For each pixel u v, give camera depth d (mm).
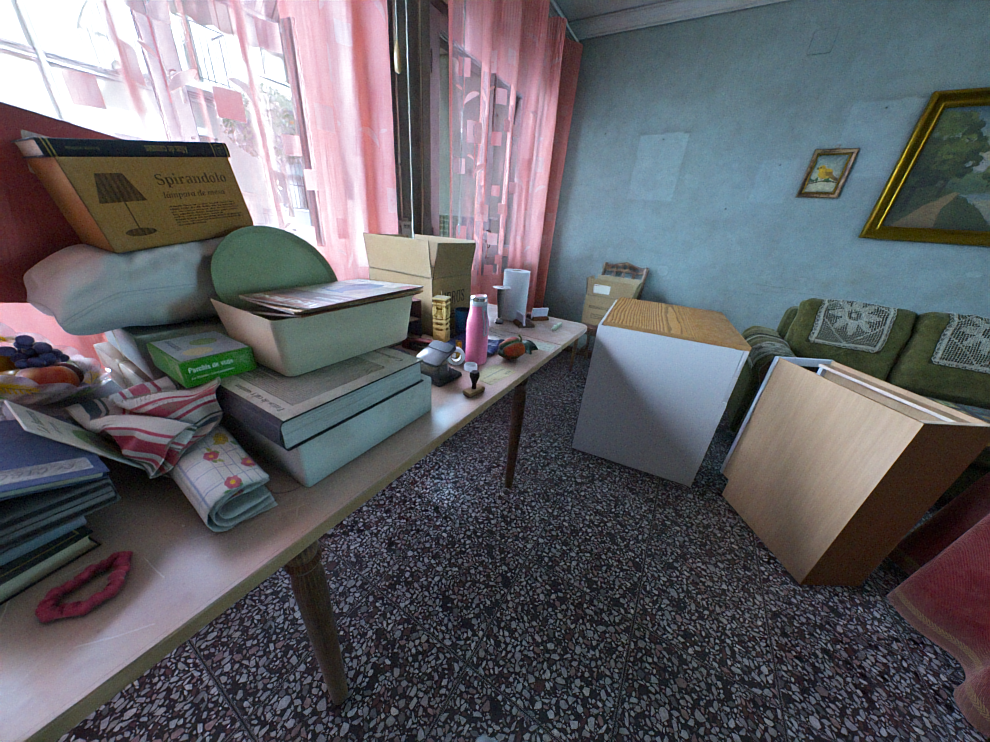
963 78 1708
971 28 1651
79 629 340
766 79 2065
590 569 1228
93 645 328
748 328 2445
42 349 532
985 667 944
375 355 700
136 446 461
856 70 1875
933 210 1890
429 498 1480
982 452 1506
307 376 589
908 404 1097
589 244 2941
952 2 1654
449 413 773
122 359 692
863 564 1194
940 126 1786
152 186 551
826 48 1902
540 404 2344
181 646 924
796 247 2247
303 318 553
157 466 461
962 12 1649
